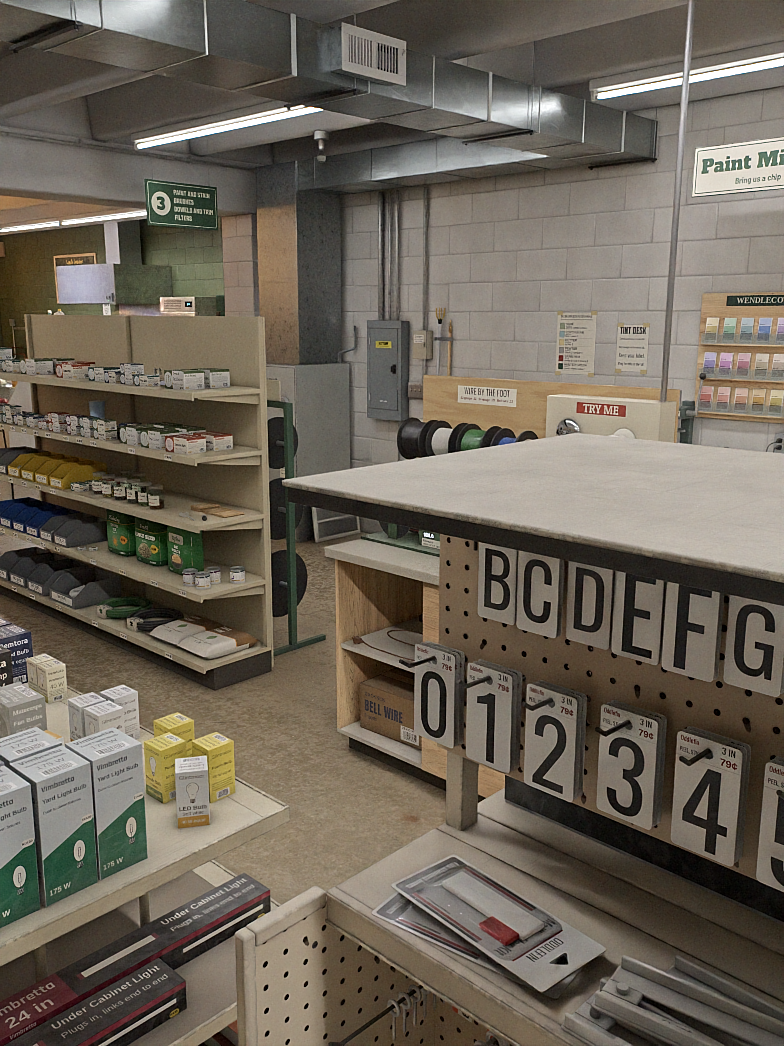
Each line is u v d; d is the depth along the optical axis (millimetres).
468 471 895
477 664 958
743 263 5439
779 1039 748
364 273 7523
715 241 5531
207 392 4343
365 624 3985
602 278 6075
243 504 4841
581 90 5835
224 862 3199
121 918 2108
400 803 3579
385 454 7672
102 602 5430
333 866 3175
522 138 5030
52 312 15180
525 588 895
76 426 5140
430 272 7051
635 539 626
